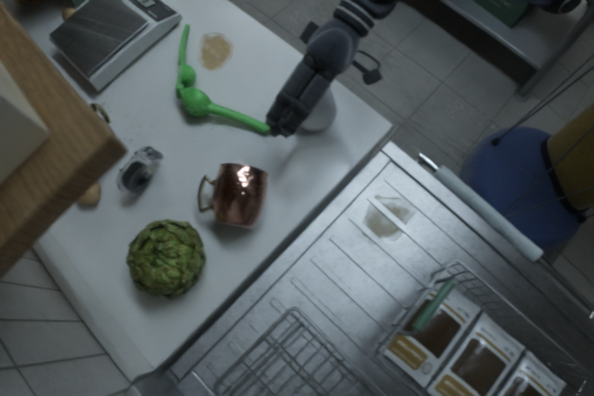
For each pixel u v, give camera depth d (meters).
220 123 0.728
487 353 0.584
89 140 0.232
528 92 1.664
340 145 0.705
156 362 0.597
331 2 1.926
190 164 0.704
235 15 0.813
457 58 1.792
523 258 0.646
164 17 0.768
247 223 0.602
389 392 0.595
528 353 0.593
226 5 0.824
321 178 0.686
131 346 0.588
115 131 0.733
